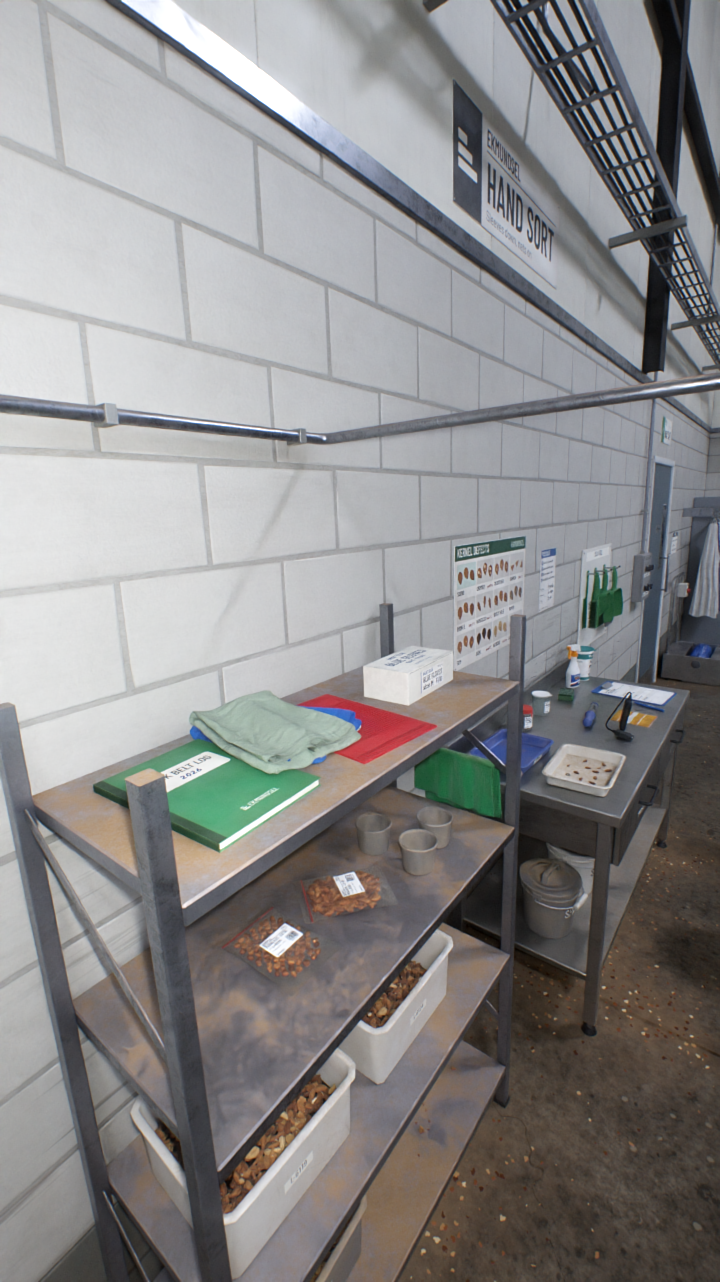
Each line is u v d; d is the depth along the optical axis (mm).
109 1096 1066
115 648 975
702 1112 1605
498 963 1490
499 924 2078
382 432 1174
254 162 1090
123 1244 1130
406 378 1579
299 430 1207
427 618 1826
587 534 3152
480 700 1216
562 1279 1265
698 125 4073
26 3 759
